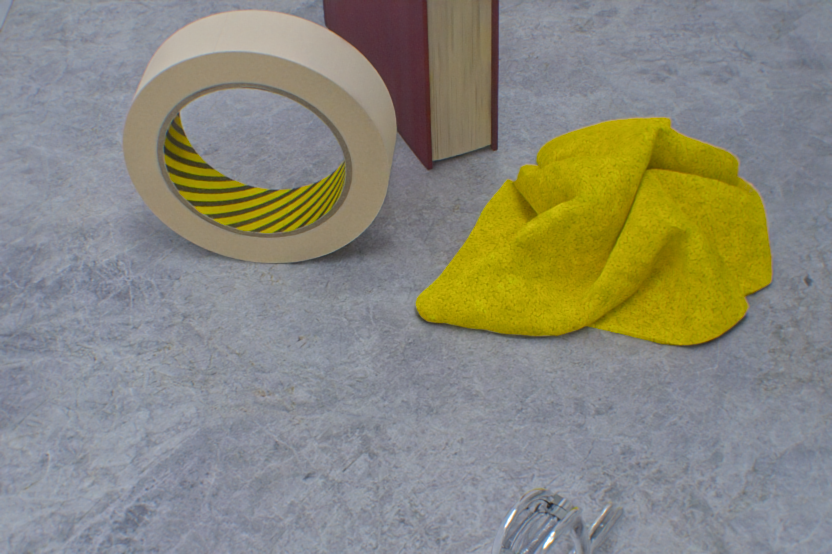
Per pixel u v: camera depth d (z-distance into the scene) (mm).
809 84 661
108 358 538
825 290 552
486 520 473
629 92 660
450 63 584
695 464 487
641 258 529
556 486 483
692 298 527
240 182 584
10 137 653
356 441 502
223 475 492
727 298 529
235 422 511
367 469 492
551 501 417
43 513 481
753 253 554
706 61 678
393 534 470
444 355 533
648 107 650
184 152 565
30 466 498
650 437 498
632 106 651
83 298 565
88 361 538
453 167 621
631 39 695
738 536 463
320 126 648
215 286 567
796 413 503
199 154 636
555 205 553
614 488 481
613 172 531
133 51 705
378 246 582
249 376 529
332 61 512
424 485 486
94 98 674
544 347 534
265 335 545
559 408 510
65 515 480
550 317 534
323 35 519
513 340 538
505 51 690
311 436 505
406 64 597
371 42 637
